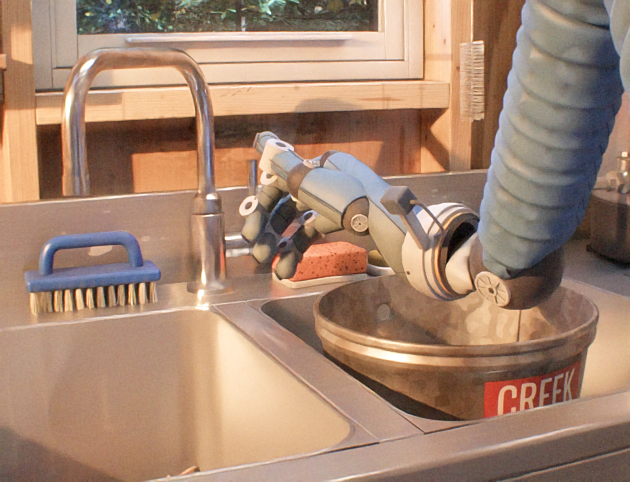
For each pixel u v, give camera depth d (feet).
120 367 3.464
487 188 2.412
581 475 2.370
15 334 3.283
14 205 3.622
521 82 2.049
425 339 3.677
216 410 3.556
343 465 2.153
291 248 3.316
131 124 4.125
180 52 3.427
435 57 4.510
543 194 2.221
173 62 3.383
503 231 2.382
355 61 4.661
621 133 4.018
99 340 3.414
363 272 3.960
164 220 3.882
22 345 3.299
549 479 2.326
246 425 3.251
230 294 3.746
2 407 3.305
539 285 2.492
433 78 4.548
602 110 2.043
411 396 2.821
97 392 3.443
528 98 2.066
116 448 3.510
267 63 4.276
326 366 2.859
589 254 4.411
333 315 3.400
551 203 2.228
